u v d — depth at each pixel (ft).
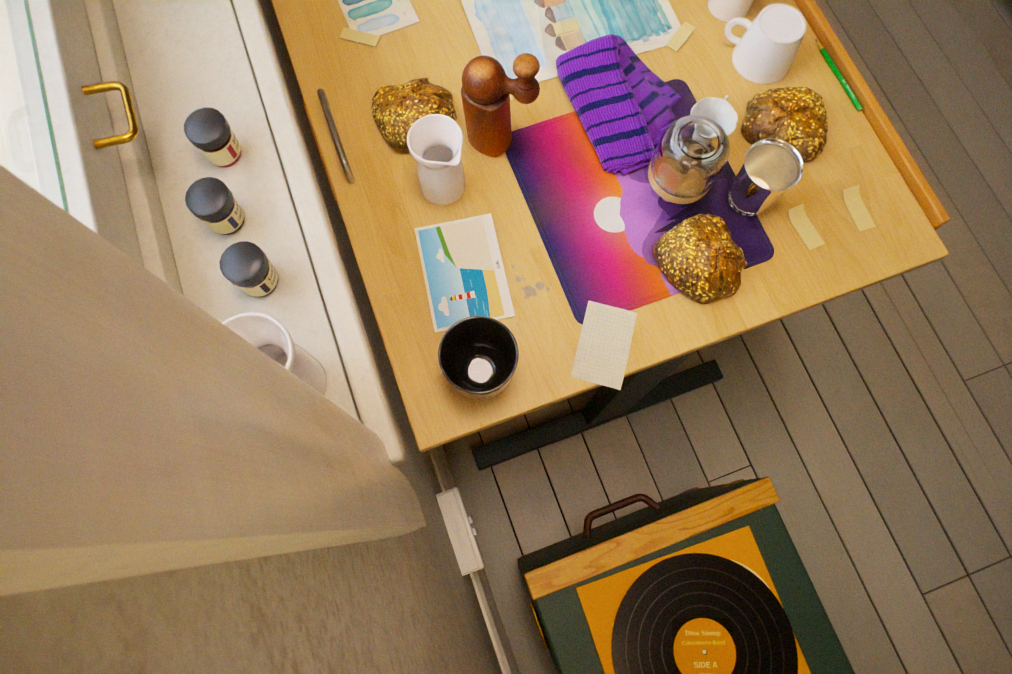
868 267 2.637
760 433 4.939
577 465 4.868
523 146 2.787
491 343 2.452
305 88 2.878
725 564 3.345
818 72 2.906
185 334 0.634
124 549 0.370
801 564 3.366
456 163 2.380
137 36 2.201
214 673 0.566
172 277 1.904
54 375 0.347
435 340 2.545
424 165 2.413
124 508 0.367
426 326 2.562
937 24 6.030
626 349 2.534
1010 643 4.523
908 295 5.261
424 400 2.477
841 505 4.787
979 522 4.755
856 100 2.837
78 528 0.321
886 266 2.638
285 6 3.006
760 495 3.442
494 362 2.482
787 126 2.690
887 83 5.843
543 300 2.594
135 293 0.555
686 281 2.523
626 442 4.917
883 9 6.076
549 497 4.800
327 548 1.057
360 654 1.033
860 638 4.530
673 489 4.819
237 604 0.658
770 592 3.307
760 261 2.636
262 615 0.709
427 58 2.924
